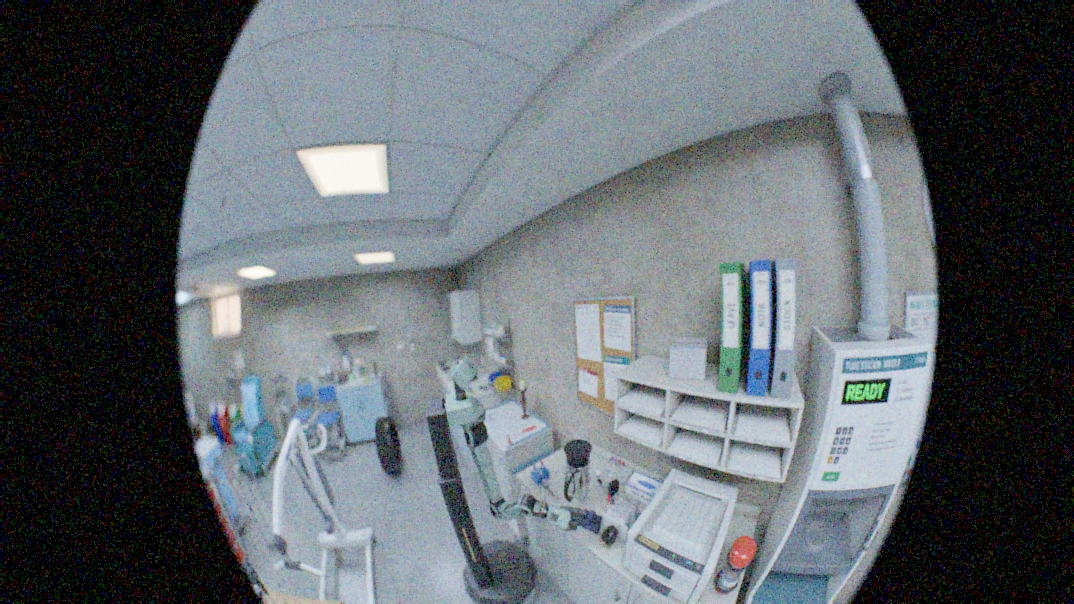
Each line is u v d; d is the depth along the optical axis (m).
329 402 2.225
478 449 1.040
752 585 0.290
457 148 1.027
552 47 0.551
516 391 2.358
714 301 0.825
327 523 0.654
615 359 1.276
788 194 0.503
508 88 0.714
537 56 0.583
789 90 0.306
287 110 0.241
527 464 1.529
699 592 0.340
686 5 0.269
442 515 1.693
